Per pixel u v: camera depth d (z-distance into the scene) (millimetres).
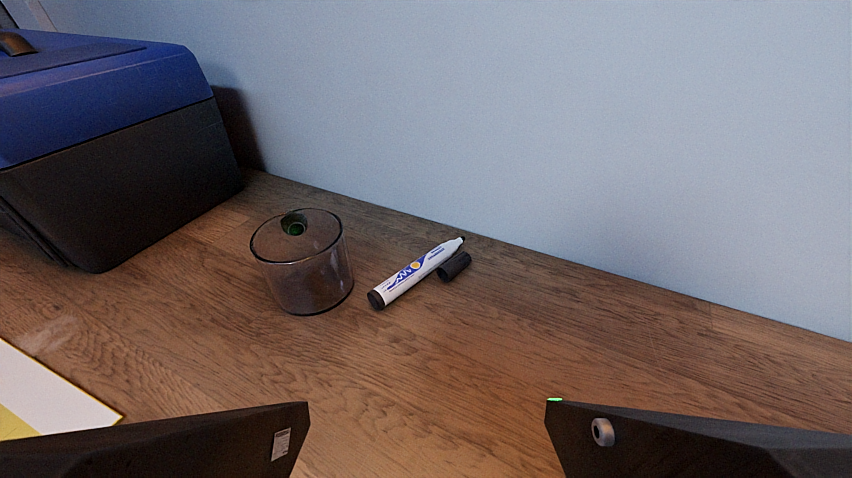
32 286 348
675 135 265
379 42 333
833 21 197
